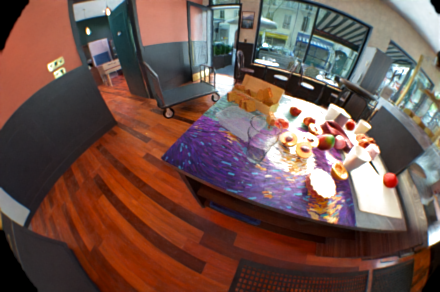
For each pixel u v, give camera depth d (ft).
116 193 2.925
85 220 1.976
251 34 8.014
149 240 2.229
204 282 1.720
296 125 1.795
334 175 1.078
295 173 1.155
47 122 1.813
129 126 5.361
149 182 3.426
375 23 2.947
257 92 2.139
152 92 7.178
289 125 1.776
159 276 1.641
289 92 10.210
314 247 2.246
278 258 2.158
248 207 1.955
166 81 7.979
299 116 2.020
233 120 1.749
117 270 1.403
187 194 3.323
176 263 1.961
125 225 2.334
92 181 2.966
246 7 6.511
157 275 1.647
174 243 2.308
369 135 1.831
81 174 3.010
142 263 1.763
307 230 1.616
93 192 2.704
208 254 2.224
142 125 5.470
